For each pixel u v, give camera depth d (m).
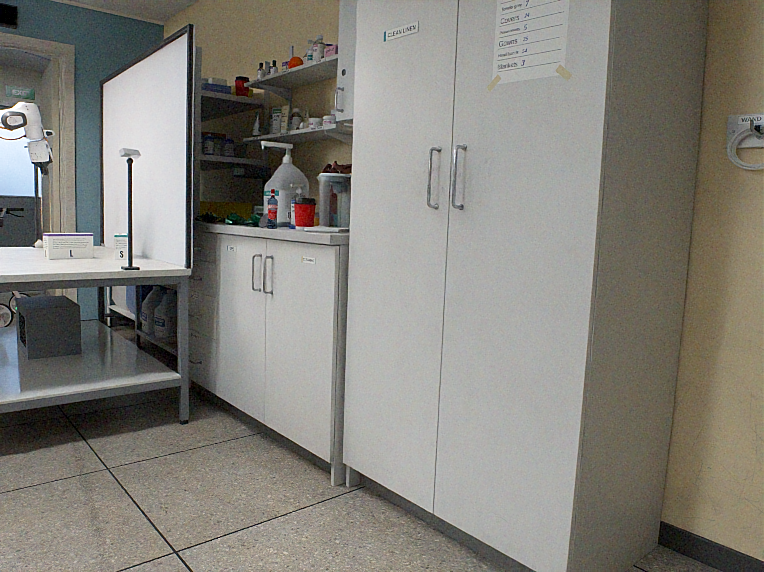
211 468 2.154
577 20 1.278
